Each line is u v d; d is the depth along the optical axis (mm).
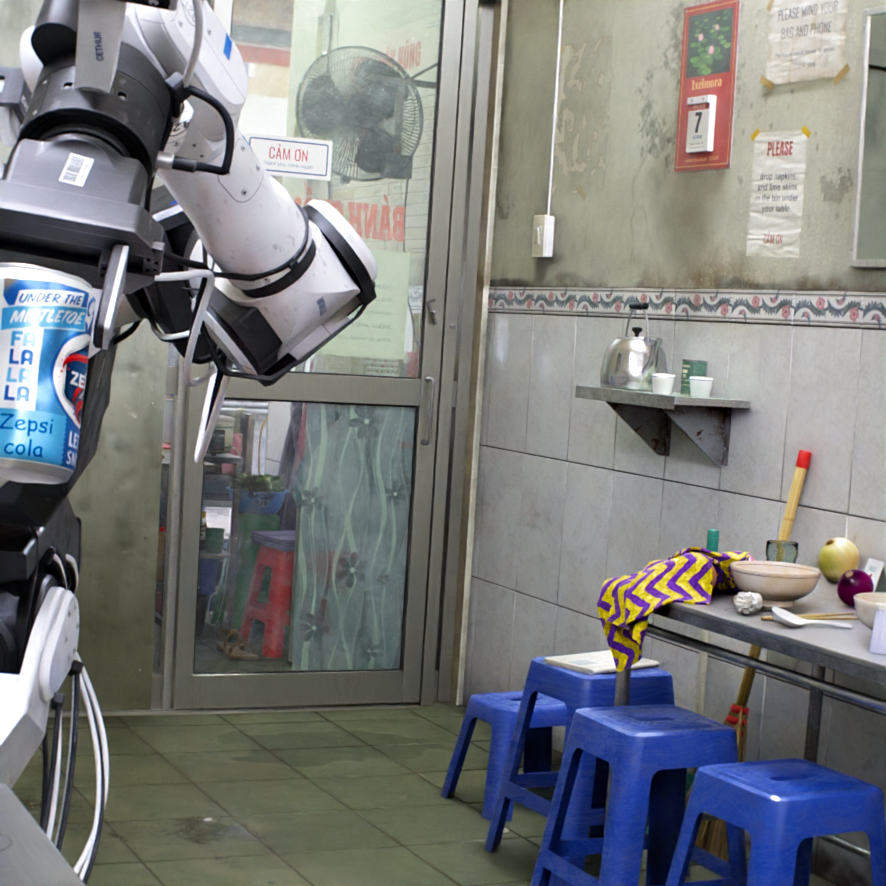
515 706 4226
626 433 4632
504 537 5238
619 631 3446
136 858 3658
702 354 4320
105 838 3782
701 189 4338
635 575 3487
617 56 4716
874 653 2849
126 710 5031
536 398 5083
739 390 4174
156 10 1118
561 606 4923
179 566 5035
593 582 4764
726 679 4186
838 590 3388
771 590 3285
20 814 1343
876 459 3708
